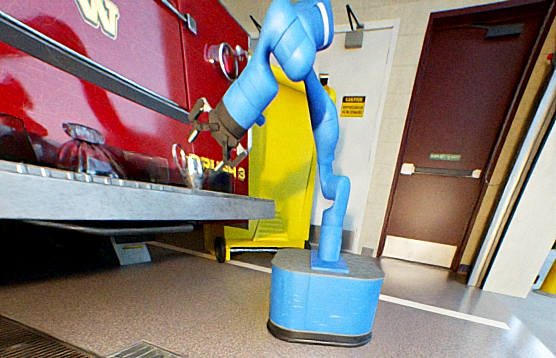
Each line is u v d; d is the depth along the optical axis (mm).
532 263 1986
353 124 2668
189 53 889
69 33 627
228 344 914
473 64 2302
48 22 597
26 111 590
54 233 1693
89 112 683
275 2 434
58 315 955
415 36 2280
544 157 1769
